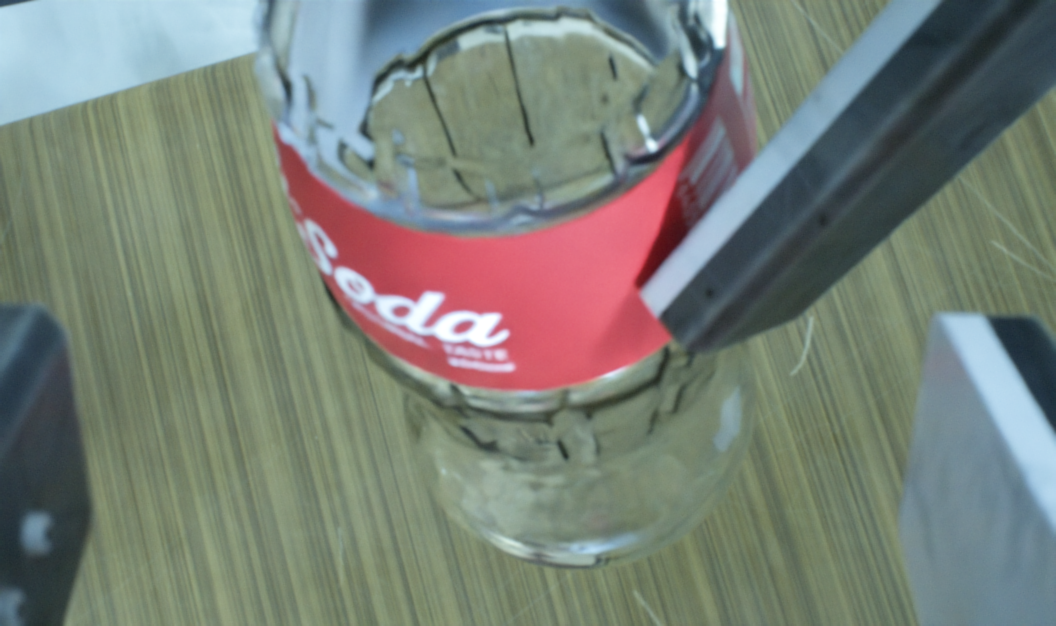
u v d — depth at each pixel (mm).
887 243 423
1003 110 159
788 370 416
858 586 401
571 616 403
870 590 400
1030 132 428
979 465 111
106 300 432
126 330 429
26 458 111
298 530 413
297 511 414
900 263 421
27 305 121
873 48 145
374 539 411
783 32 439
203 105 444
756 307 165
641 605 403
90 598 412
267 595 409
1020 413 108
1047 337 119
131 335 429
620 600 404
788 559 404
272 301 429
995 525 107
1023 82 154
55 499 119
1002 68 145
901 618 398
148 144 442
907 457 408
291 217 434
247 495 416
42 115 447
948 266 420
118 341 429
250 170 439
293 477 417
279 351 425
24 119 447
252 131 441
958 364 117
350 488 415
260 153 440
